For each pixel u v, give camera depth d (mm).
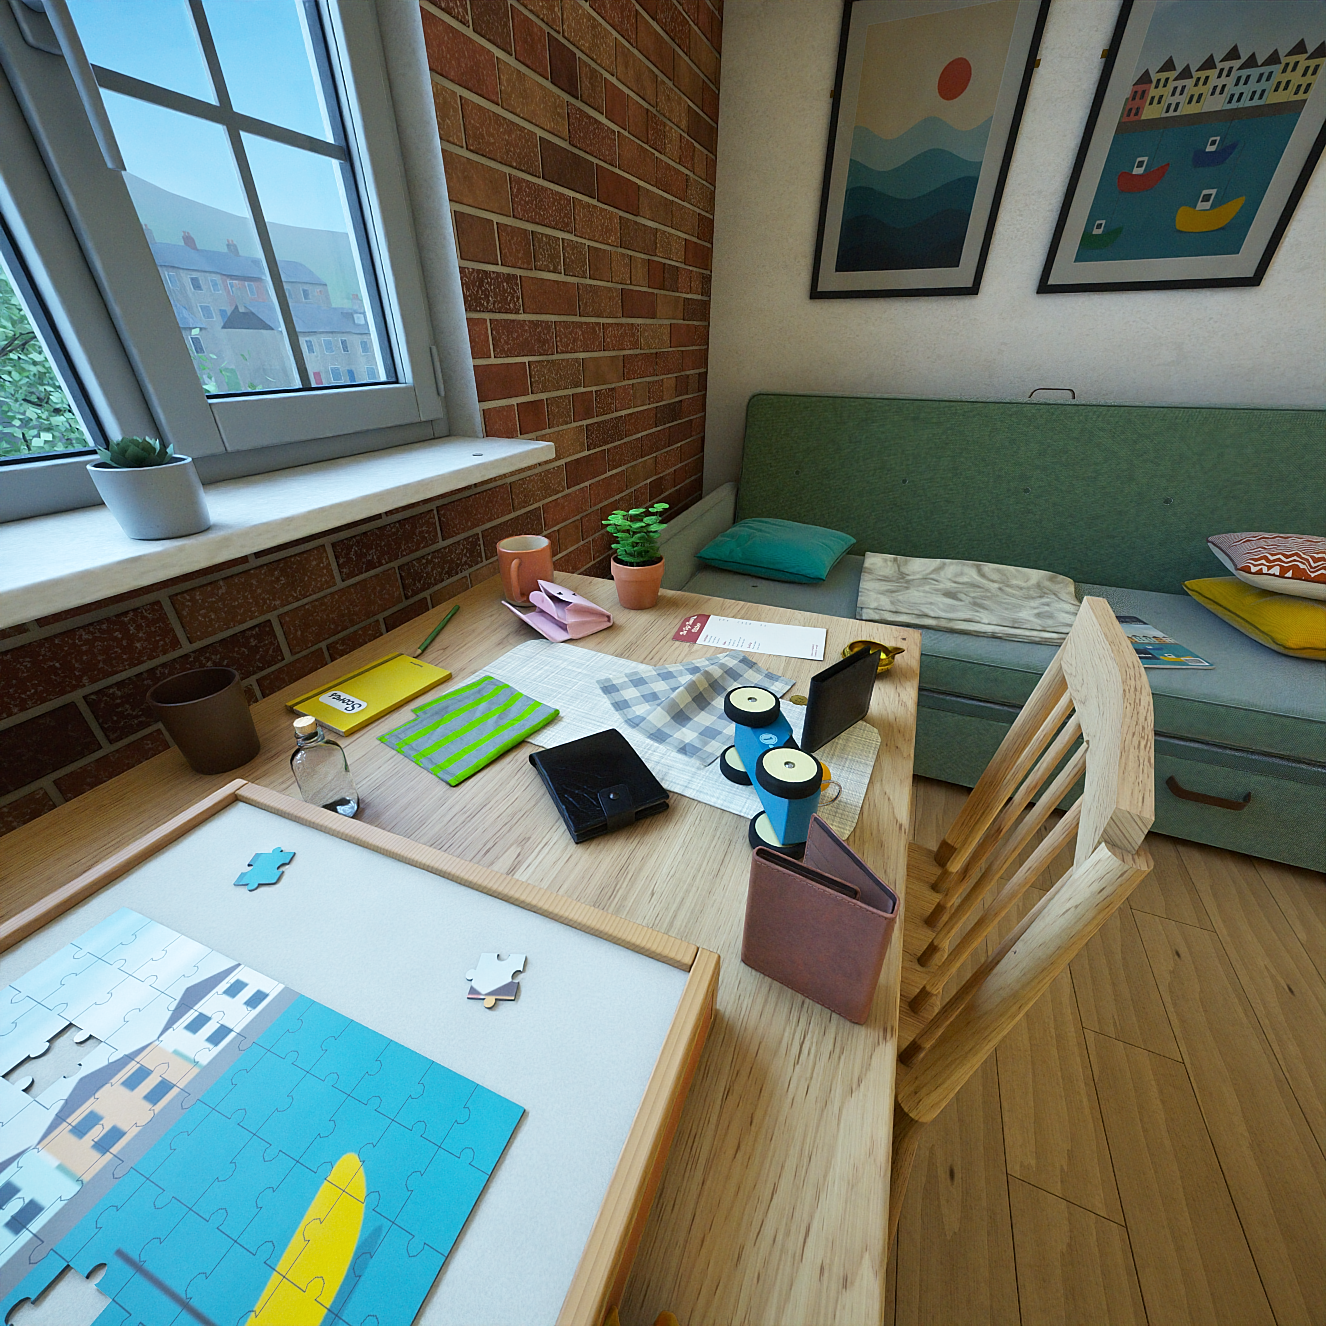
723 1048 362
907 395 1920
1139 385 1825
